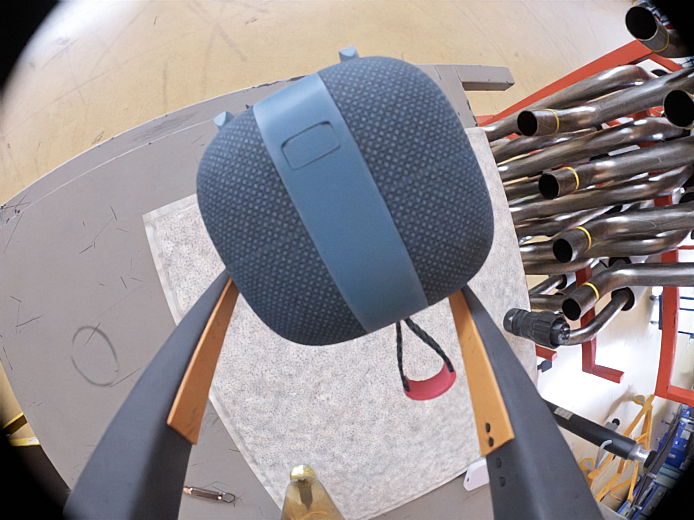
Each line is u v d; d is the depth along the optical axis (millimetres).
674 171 307
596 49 2085
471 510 315
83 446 183
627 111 306
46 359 177
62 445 173
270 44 1198
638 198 356
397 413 273
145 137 213
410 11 1408
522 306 315
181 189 224
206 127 228
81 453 181
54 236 185
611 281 409
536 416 69
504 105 1576
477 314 108
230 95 235
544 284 895
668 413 3128
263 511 238
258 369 238
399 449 275
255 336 238
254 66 1183
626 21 156
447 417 290
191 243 224
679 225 276
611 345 1974
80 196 194
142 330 214
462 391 294
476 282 296
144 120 1048
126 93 1008
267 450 238
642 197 348
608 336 1946
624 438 634
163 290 220
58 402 178
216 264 229
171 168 221
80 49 881
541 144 563
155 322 217
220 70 1139
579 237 384
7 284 162
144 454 50
